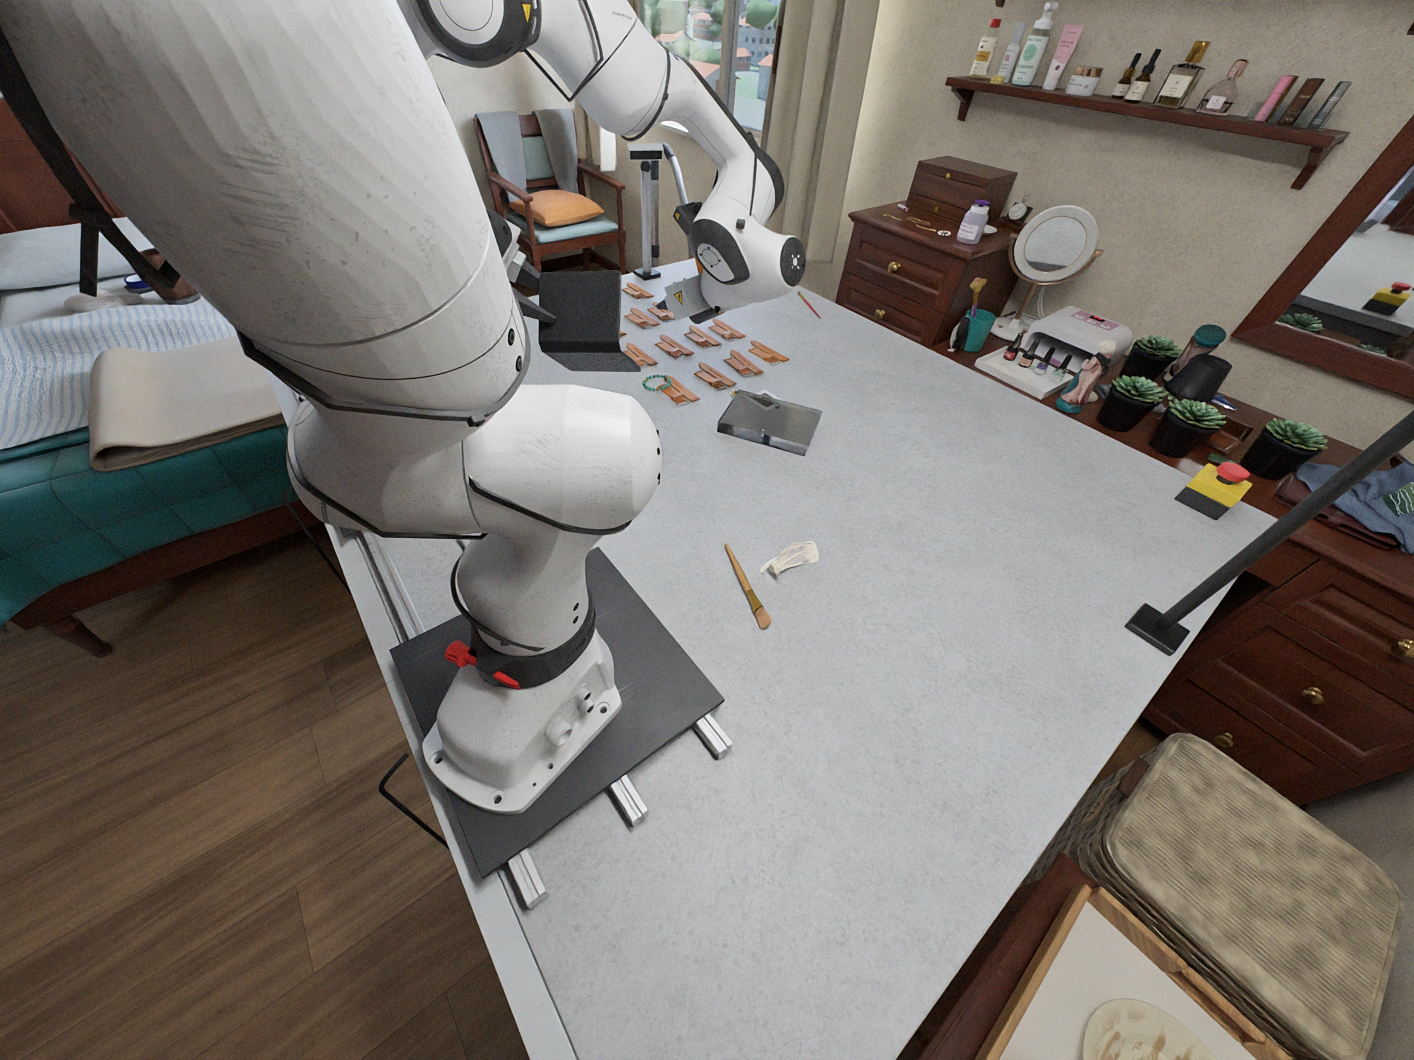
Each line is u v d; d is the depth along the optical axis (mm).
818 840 540
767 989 457
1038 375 1436
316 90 134
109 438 1282
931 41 1632
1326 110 1081
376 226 163
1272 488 1141
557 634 484
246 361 1629
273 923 1137
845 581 779
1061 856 860
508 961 465
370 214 160
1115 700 664
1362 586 1011
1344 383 1250
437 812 545
